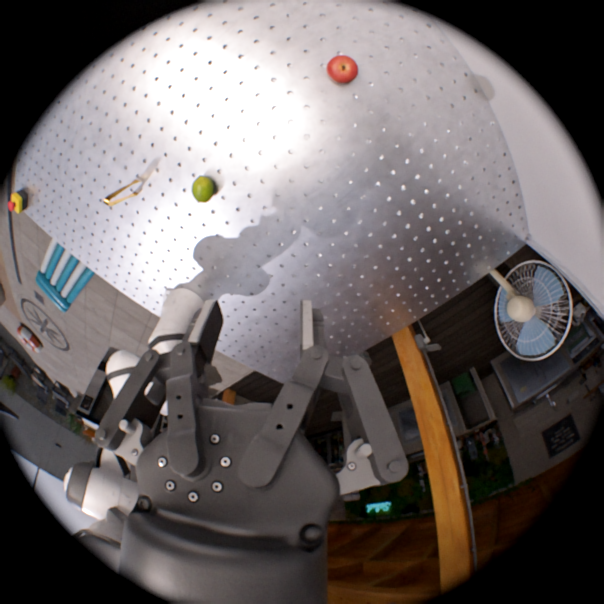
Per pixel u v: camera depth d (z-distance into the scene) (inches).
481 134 13.29
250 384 115.31
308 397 3.23
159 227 21.61
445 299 28.44
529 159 11.32
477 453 87.70
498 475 76.38
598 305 9.40
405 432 120.82
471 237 21.58
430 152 15.89
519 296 22.89
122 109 11.84
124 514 7.62
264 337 34.16
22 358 150.07
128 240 22.35
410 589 15.78
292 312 30.48
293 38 9.45
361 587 21.23
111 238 21.87
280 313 30.63
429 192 18.72
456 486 25.03
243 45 9.71
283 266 25.69
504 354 99.79
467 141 14.25
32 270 60.61
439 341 90.13
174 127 14.48
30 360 145.61
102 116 11.61
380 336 33.86
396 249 23.59
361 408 3.25
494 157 14.55
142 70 9.49
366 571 54.94
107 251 23.10
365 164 17.56
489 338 90.15
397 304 29.25
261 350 36.47
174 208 20.26
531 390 75.02
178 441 2.51
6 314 86.45
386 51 9.66
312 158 17.44
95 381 99.99
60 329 92.13
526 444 73.24
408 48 8.99
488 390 114.69
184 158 16.77
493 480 76.56
